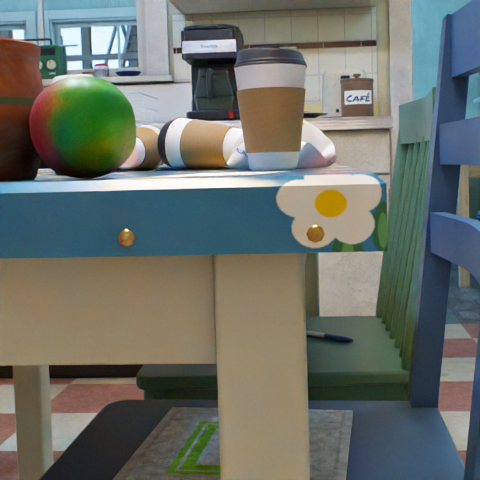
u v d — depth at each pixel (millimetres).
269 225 442
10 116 520
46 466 1623
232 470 507
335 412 927
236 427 505
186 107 3112
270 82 646
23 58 533
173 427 890
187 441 844
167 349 517
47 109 488
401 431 868
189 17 3107
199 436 858
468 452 601
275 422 503
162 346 517
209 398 1134
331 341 1306
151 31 3109
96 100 484
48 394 1644
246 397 503
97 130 491
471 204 6542
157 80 3094
